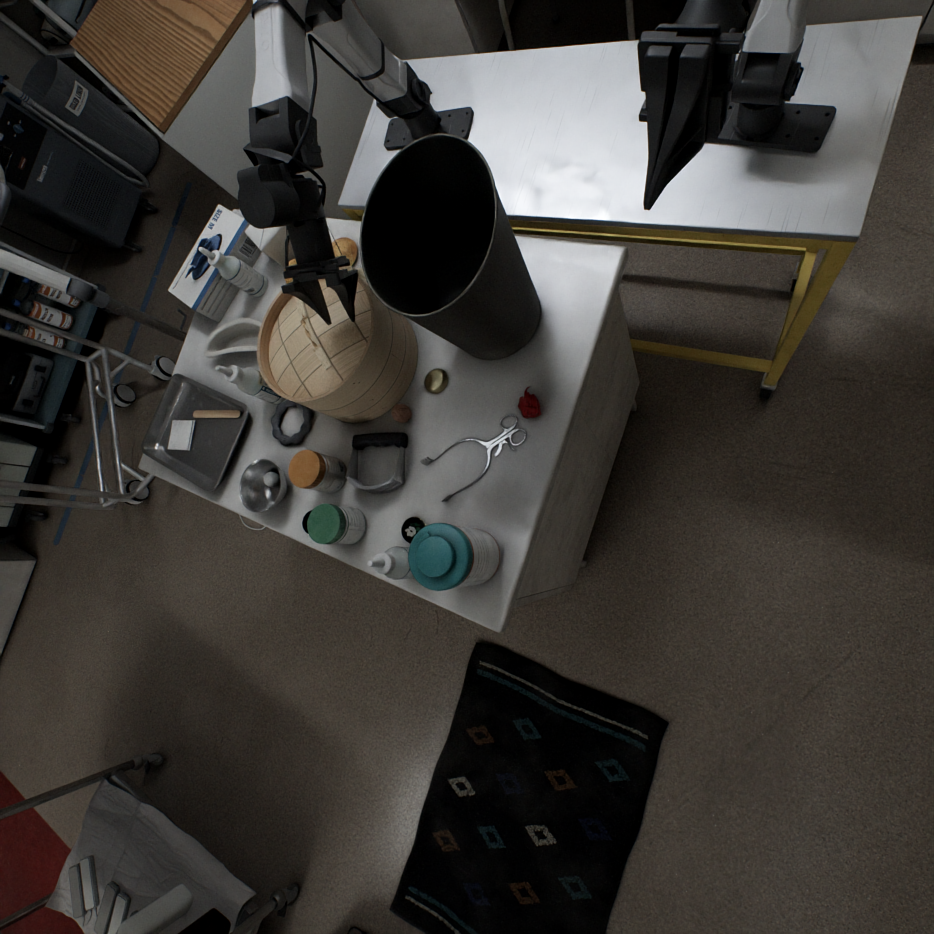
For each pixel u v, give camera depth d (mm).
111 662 2297
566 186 931
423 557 738
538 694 1564
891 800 1219
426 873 1598
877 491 1333
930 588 1259
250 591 2065
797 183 780
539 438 874
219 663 2062
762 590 1393
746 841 1311
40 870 2243
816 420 1413
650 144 462
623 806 1424
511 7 1989
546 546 1049
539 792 1516
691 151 487
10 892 2290
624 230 902
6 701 2529
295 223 714
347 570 1908
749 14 440
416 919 1585
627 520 1558
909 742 1225
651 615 1487
